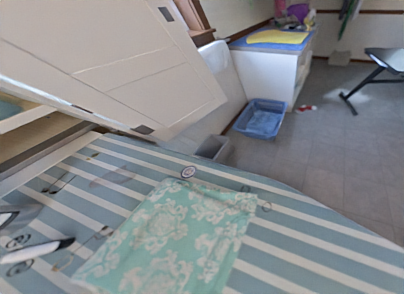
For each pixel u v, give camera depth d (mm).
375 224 845
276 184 304
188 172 326
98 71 323
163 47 408
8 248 237
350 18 1895
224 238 235
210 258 218
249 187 300
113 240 224
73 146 392
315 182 1033
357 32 2164
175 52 436
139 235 232
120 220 263
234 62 1136
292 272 210
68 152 377
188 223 245
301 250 228
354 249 227
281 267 214
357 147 1246
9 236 249
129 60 357
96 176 327
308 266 215
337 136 1341
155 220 248
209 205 261
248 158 1190
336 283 202
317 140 1312
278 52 939
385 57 1105
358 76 2202
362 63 2558
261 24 1418
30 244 241
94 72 318
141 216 250
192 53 482
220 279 204
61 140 385
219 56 847
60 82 287
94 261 204
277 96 1402
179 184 287
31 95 275
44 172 337
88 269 197
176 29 409
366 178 1046
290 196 286
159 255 216
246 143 1304
